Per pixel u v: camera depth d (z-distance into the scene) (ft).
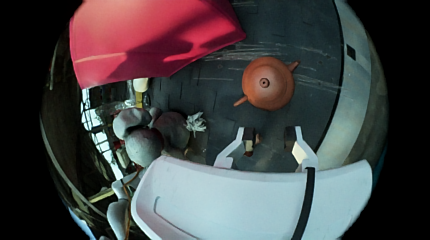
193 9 0.298
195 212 0.172
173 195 0.214
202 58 0.858
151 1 0.181
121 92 11.165
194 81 0.953
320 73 0.434
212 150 1.036
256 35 0.589
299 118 0.581
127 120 0.641
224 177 0.218
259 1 0.466
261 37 0.577
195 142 1.137
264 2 0.452
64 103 2.743
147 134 0.720
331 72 0.382
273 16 0.472
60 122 1.930
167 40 0.477
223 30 0.496
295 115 0.590
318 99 0.482
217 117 0.918
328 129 0.467
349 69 0.276
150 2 0.183
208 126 0.991
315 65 0.440
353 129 0.326
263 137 0.747
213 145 1.014
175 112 1.096
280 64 0.456
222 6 0.355
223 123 0.901
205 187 0.213
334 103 0.444
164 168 0.284
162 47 0.529
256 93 0.514
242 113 0.795
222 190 0.197
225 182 0.209
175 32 0.430
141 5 0.176
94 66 0.311
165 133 0.921
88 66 0.270
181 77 1.034
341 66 0.337
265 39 0.568
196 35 0.509
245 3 0.525
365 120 0.234
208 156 1.087
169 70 0.943
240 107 0.792
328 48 0.340
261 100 0.520
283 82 0.441
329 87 0.417
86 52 0.183
